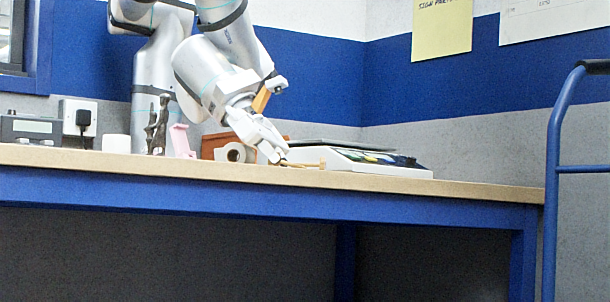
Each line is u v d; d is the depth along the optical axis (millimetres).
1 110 2361
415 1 2650
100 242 2479
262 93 2004
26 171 1685
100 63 2474
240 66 2143
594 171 1846
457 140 2496
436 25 2575
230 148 2062
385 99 2745
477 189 2110
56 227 2426
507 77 2361
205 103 2045
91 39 2462
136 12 2286
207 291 2617
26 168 1685
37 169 1694
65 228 2437
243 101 2014
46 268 2416
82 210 2411
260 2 2680
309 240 2760
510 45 2357
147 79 2327
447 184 2072
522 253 2205
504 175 2355
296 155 2188
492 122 2396
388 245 2707
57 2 2421
